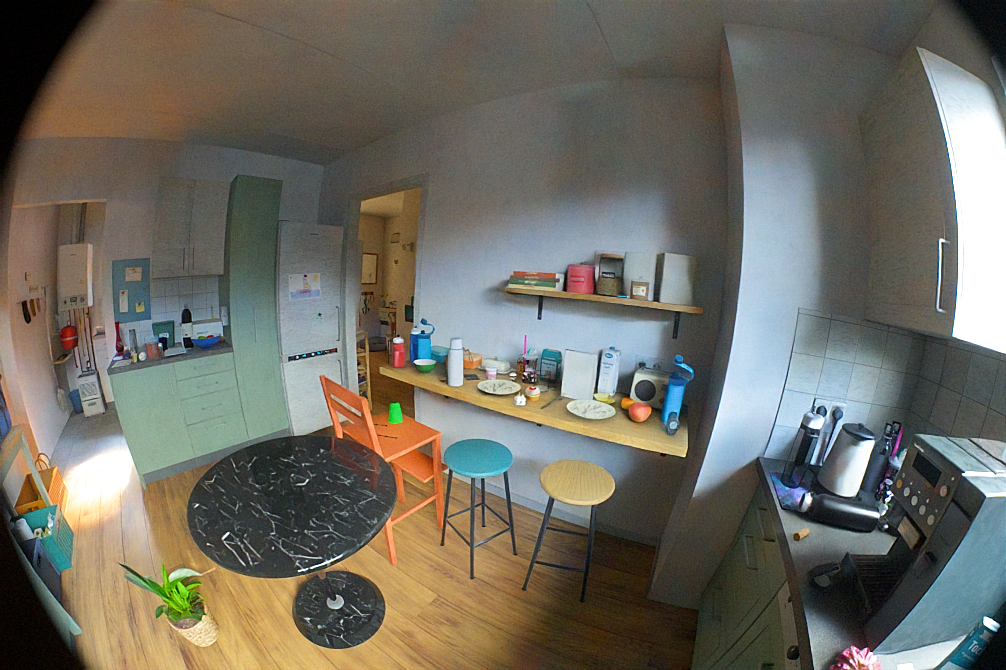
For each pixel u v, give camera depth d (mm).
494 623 1035
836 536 450
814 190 694
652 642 907
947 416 374
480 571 1340
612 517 1644
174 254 1312
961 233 216
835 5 309
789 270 790
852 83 492
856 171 593
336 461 1003
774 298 828
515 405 1289
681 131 1200
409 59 1142
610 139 1366
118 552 487
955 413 340
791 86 632
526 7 811
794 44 561
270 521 628
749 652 420
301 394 2254
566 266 1581
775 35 587
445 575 1282
